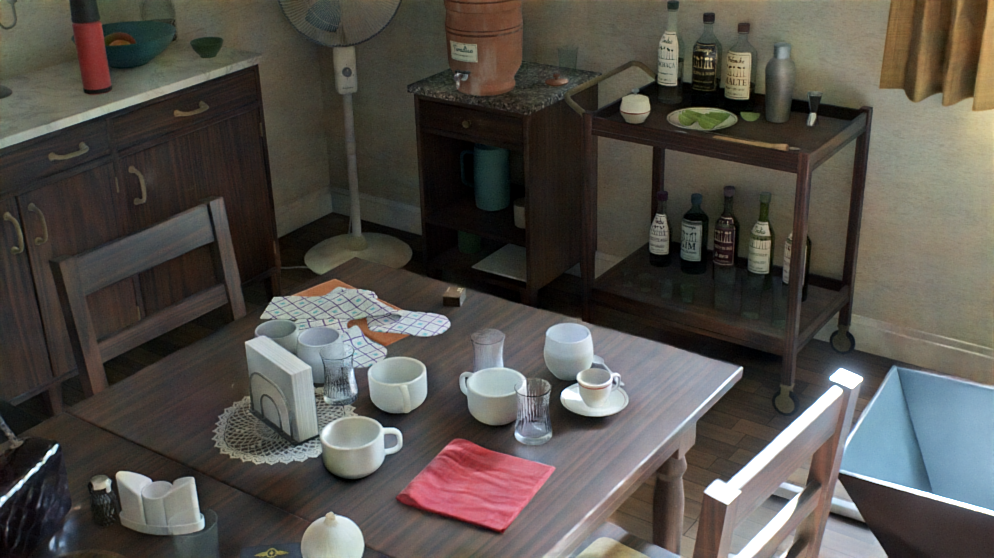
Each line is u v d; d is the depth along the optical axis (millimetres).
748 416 3458
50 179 3258
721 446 3325
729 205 3875
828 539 2951
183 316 2517
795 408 3422
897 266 3622
